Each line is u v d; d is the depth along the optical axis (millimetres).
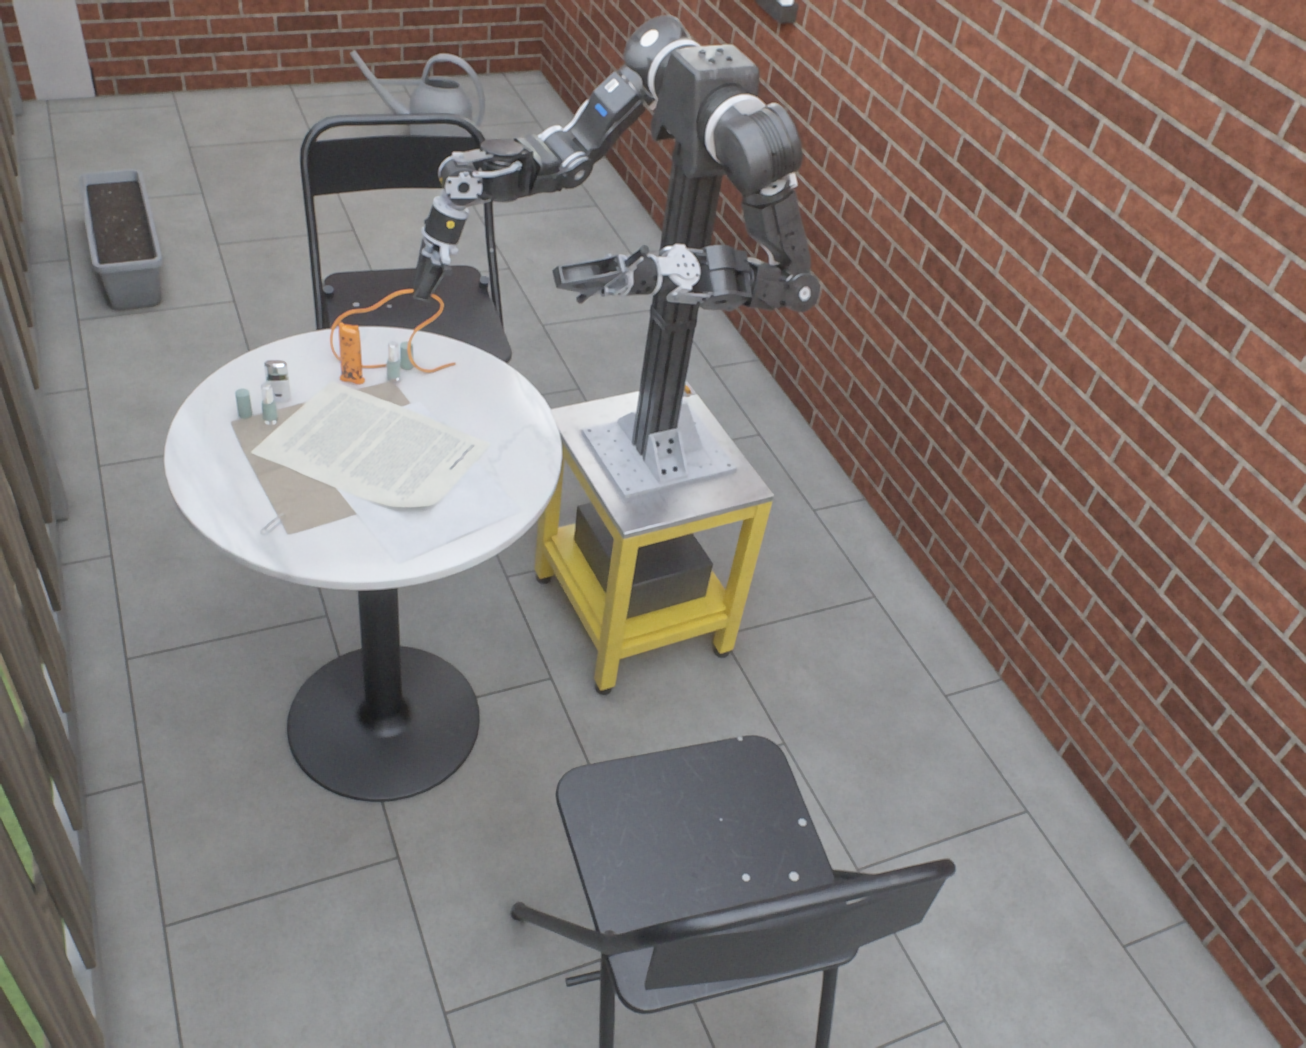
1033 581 2422
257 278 3334
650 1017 1958
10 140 3319
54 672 2025
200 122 3936
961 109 2349
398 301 2547
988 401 2445
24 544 1952
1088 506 2233
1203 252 1883
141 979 1904
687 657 2524
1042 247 2214
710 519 2180
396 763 2231
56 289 3187
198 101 4039
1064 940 2150
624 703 2417
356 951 1979
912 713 2488
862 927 1373
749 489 2218
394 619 2083
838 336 2930
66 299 3160
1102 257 2081
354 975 1949
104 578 2489
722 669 2512
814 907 1272
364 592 2015
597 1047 1913
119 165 3680
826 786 2330
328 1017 1896
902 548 2847
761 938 1304
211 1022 1869
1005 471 2437
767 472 2993
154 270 3104
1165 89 1890
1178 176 1899
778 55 2937
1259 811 1995
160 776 2170
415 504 1716
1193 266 1906
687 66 1702
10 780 1439
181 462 1732
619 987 1518
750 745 1816
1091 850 2296
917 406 2679
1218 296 1873
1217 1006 2093
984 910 2175
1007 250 2304
